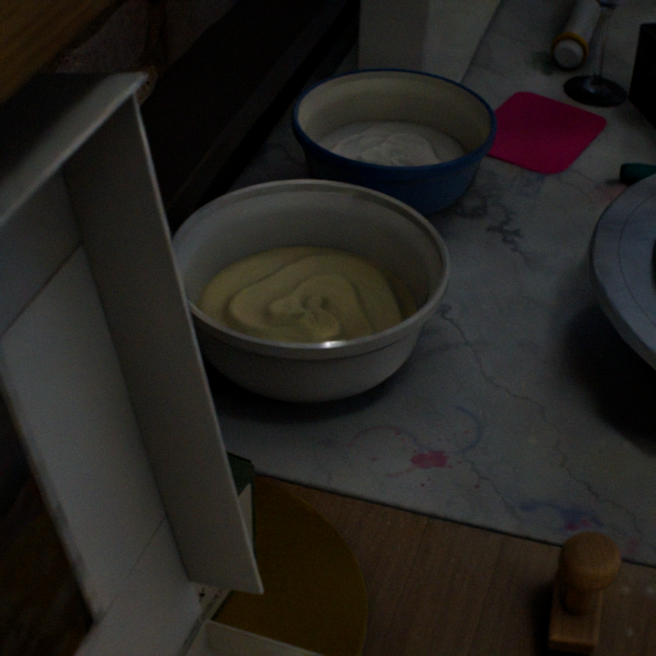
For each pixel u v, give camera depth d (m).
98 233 0.377
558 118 1.047
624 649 0.624
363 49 1.051
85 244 0.382
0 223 0.281
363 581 0.644
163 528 0.450
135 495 0.428
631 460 0.733
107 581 0.414
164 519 0.450
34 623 0.613
